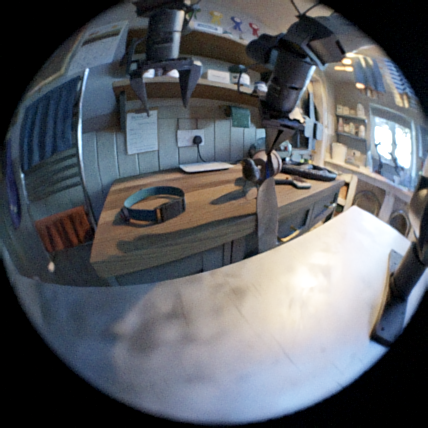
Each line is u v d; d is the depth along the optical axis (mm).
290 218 440
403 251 106
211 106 730
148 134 621
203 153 816
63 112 266
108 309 94
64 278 513
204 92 572
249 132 919
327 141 1477
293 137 1248
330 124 1541
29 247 290
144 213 263
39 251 363
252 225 313
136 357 56
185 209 317
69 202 490
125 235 232
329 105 1416
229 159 921
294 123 204
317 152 1601
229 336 90
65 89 210
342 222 246
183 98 224
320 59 104
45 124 212
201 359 67
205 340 86
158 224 273
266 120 206
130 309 103
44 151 260
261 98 205
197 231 255
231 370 57
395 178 829
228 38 371
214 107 741
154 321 97
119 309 99
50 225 363
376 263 123
